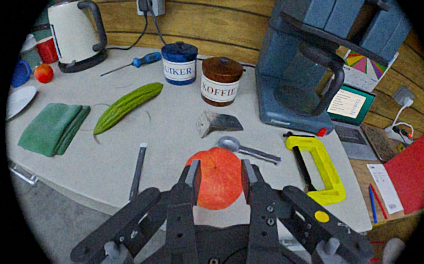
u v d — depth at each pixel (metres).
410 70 0.434
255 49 0.521
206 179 0.162
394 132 0.633
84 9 0.313
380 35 0.164
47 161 0.196
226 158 0.181
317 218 0.065
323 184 0.259
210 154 0.188
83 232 0.730
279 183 0.250
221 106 0.358
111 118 0.256
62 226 0.704
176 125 0.302
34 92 0.273
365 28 0.212
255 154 0.264
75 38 0.329
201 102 0.362
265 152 0.290
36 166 0.184
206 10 0.438
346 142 0.538
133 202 0.078
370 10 0.159
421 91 0.481
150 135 0.275
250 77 0.489
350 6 0.150
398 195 0.402
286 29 0.321
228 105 0.366
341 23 0.170
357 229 0.203
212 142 0.287
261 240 0.053
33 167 0.181
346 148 0.514
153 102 0.337
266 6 0.409
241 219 0.203
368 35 0.171
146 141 0.265
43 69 0.298
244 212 0.210
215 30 0.485
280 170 0.268
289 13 0.236
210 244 0.057
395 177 0.433
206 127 0.274
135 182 0.206
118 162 0.228
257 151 0.269
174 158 0.252
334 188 0.234
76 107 0.256
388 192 0.416
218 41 0.514
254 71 0.527
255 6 0.414
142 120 0.297
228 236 0.061
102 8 0.425
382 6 0.122
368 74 0.499
